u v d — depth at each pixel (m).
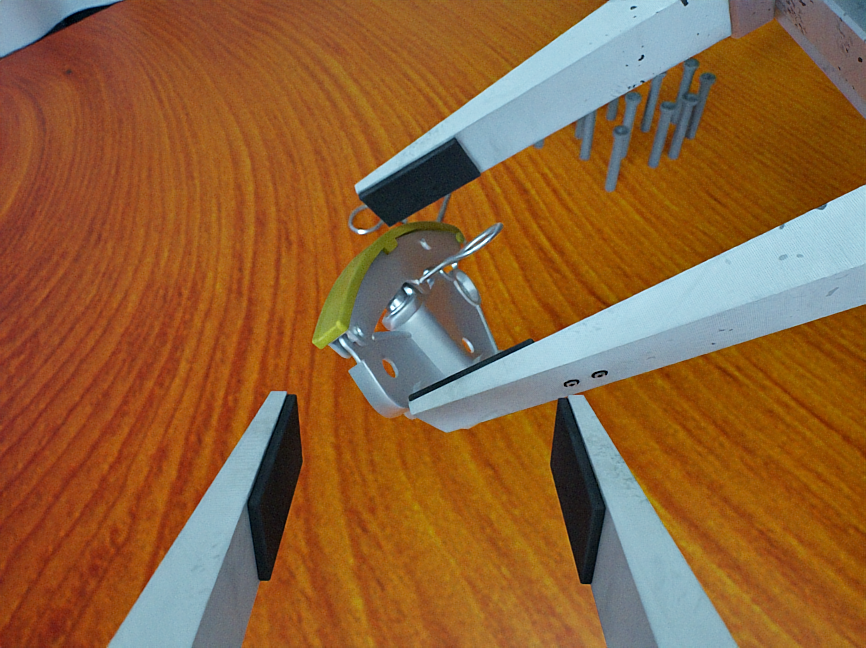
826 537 0.348
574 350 0.132
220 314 0.466
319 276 0.478
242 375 0.436
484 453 0.391
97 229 0.525
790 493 0.363
